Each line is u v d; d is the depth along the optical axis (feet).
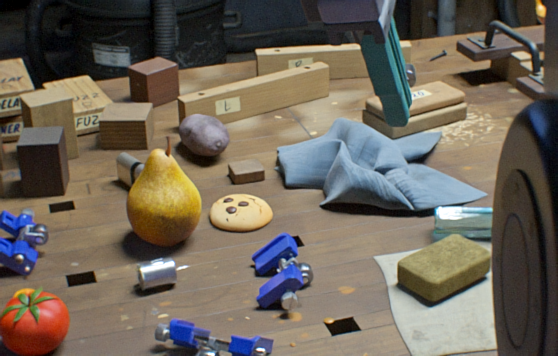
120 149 4.012
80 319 2.988
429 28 12.768
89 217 3.535
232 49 13.356
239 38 13.397
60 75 12.934
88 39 9.950
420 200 3.485
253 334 2.909
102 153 3.989
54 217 3.540
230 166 3.762
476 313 2.970
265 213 3.462
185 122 3.929
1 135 3.956
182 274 3.199
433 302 3.025
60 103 3.840
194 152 3.902
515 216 1.198
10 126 4.062
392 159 3.627
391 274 3.165
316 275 3.179
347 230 3.422
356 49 4.572
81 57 10.208
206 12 9.898
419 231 3.405
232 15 10.637
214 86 4.580
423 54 4.890
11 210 3.591
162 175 3.231
